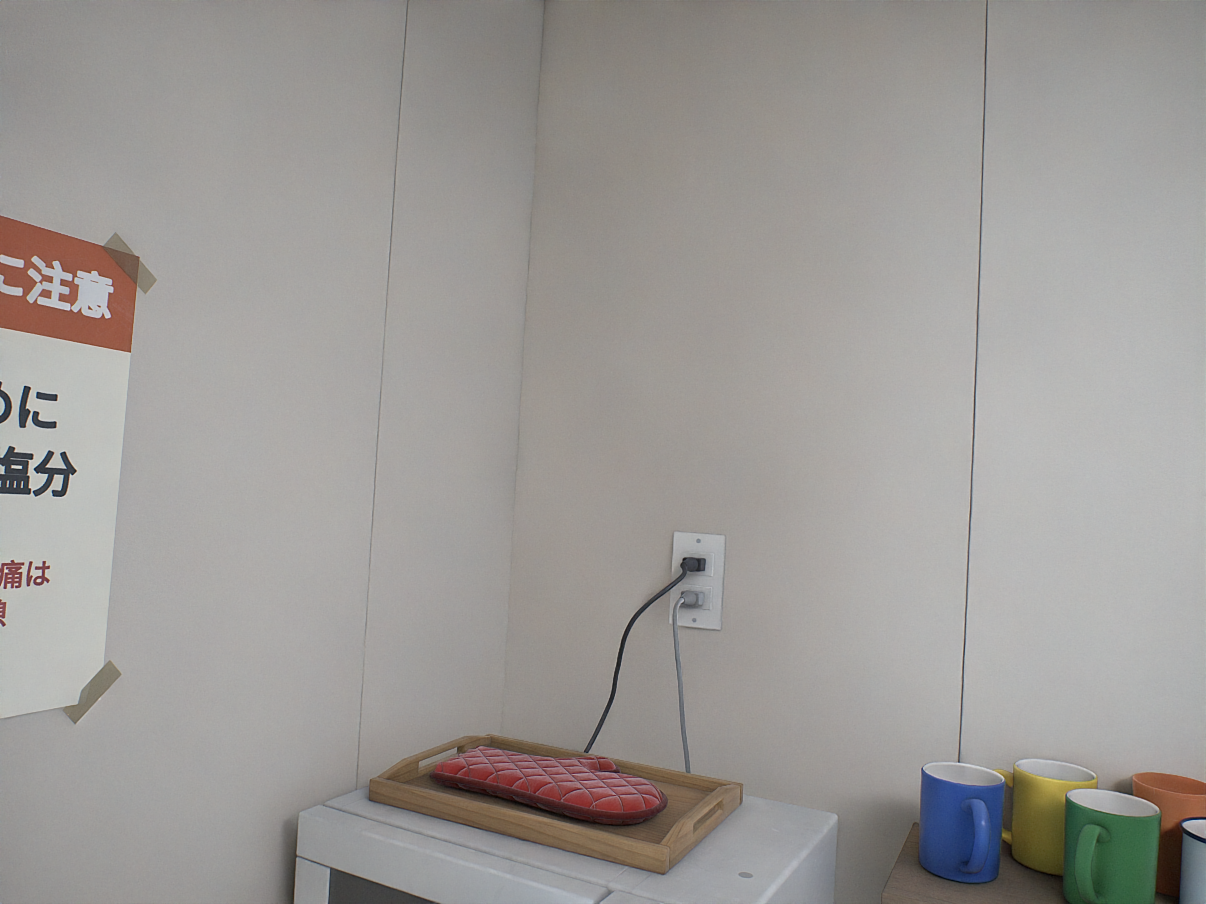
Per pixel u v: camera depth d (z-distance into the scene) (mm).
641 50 1261
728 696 1154
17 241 670
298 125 917
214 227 831
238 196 854
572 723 1248
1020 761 972
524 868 785
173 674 807
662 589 1100
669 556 1200
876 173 1111
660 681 1195
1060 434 1006
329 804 909
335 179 967
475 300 1207
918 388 1075
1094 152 1006
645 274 1239
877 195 1109
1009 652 1016
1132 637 964
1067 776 967
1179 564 949
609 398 1252
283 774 928
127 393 758
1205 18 965
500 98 1243
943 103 1081
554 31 1325
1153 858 810
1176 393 959
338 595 993
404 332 1078
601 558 1243
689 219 1215
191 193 807
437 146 1122
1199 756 930
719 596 1160
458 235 1168
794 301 1147
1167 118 976
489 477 1250
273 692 913
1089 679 979
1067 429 1003
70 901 723
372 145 1017
